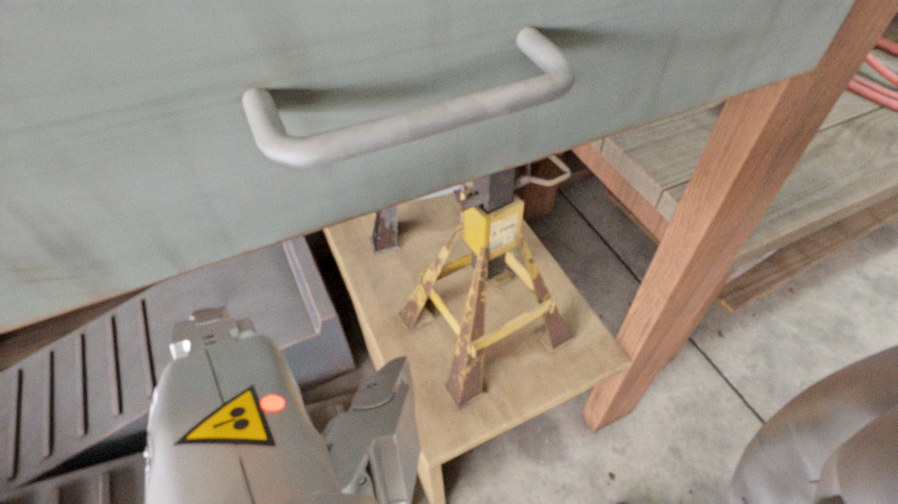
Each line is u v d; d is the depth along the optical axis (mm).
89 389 806
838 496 172
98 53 144
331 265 1129
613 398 786
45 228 172
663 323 630
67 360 848
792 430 355
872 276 1155
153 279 208
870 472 155
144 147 169
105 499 701
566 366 682
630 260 1169
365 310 733
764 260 1058
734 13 257
